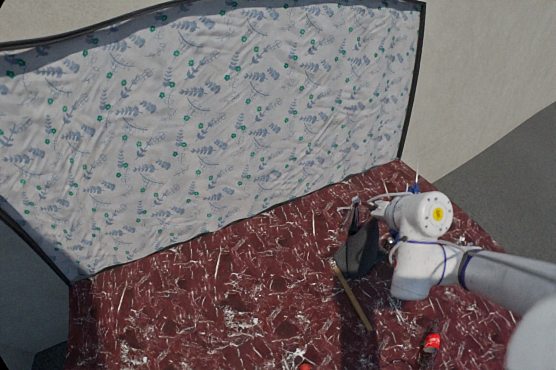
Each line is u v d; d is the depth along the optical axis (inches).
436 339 29.87
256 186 47.82
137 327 32.98
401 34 44.73
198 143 37.70
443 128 83.74
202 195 42.99
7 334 40.81
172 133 35.30
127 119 30.86
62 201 30.18
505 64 89.58
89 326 31.19
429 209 22.39
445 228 22.36
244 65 34.91
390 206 29.07
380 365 30.03
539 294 10.40
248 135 41.34
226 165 42.76
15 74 19.85
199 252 44.62
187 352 31.27
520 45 89.50
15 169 24.01
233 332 34.36
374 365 30.15
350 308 37.25
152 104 31.42
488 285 15.83
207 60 32.22
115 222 36.87
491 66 82.69
